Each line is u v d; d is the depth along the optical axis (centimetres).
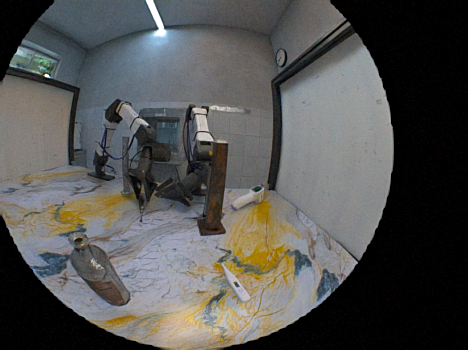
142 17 120.4
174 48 153.3
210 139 50.2
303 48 74.2
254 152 155.2
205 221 34.2
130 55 158.9
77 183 50.0
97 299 5.6
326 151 28.7
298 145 47.4
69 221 22.7
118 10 90.0
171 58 154.9
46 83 39.9
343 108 19.2
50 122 53.9
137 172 43.5
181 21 140.1
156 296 11.1
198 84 155.0
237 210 46.1
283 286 9.8
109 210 36.8
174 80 156.9
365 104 9.1
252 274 15.9
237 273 17.1
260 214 41.4
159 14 119.1
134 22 128.4
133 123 51.8
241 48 145.5
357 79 9.5
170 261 21.0
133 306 7.4
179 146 140.6
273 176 65.5
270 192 62.4
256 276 15.0
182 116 138.2
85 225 24.7
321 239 17.8
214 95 154.5
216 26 144.8
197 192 58.4
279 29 102.9
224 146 32.1
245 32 141.6
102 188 52.9
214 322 5.7
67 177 52.9
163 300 10.4
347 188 16.5
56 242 12.6
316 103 33.1
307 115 40.2
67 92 65.4
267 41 139.4
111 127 58.7
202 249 25.8
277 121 62.5
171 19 134.2
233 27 142.4
